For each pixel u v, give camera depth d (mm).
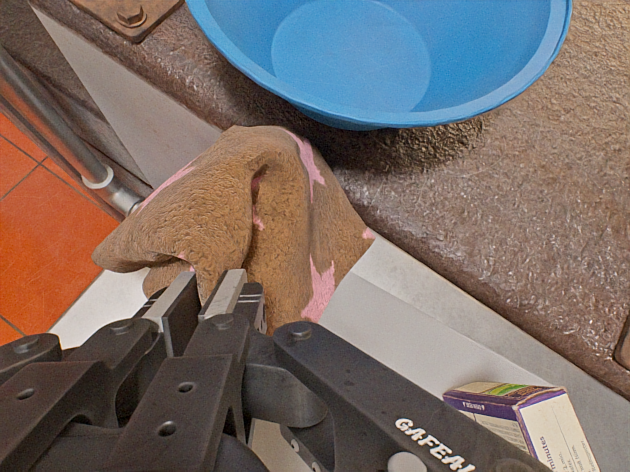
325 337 84
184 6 302
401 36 308
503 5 257
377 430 59
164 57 287
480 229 265
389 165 274
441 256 263
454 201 270
